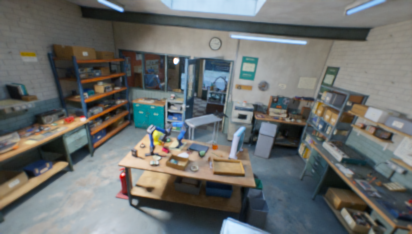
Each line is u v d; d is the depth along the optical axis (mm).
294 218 2582
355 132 2982
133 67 5706
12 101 2453
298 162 4033
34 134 2560
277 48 4135
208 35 4219
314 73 4240
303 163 4013
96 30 3924
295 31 3154
